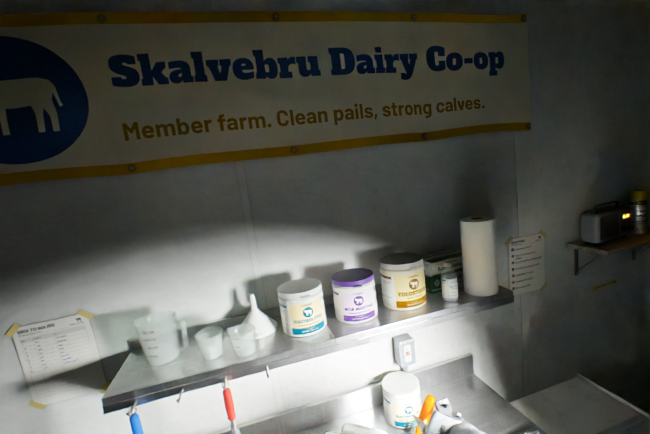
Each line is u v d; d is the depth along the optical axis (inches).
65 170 39.99
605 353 71.96
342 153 50.23
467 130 55.16
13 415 41.79
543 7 57.44
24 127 38.41
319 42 46.96
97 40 39.64
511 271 61.68
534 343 65.64
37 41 37.78
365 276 44.74
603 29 61.76
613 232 61.19
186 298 46.22
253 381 50.27
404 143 52.90
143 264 44.18
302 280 46.32
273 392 51.37
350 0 47.98
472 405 53.43
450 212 56.72
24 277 40.52
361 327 43.23
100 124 40.72
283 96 46.47
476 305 46.79
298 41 46.12
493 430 48.10
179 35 41.78
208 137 44.21
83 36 39.11
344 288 43.84
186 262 45.70
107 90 40.40
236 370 38.17
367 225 52.68
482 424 49.42
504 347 63.57
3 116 37.76
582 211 65.33
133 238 43.49
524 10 56.42
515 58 56.27
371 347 55.35
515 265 61.79
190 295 46.32
